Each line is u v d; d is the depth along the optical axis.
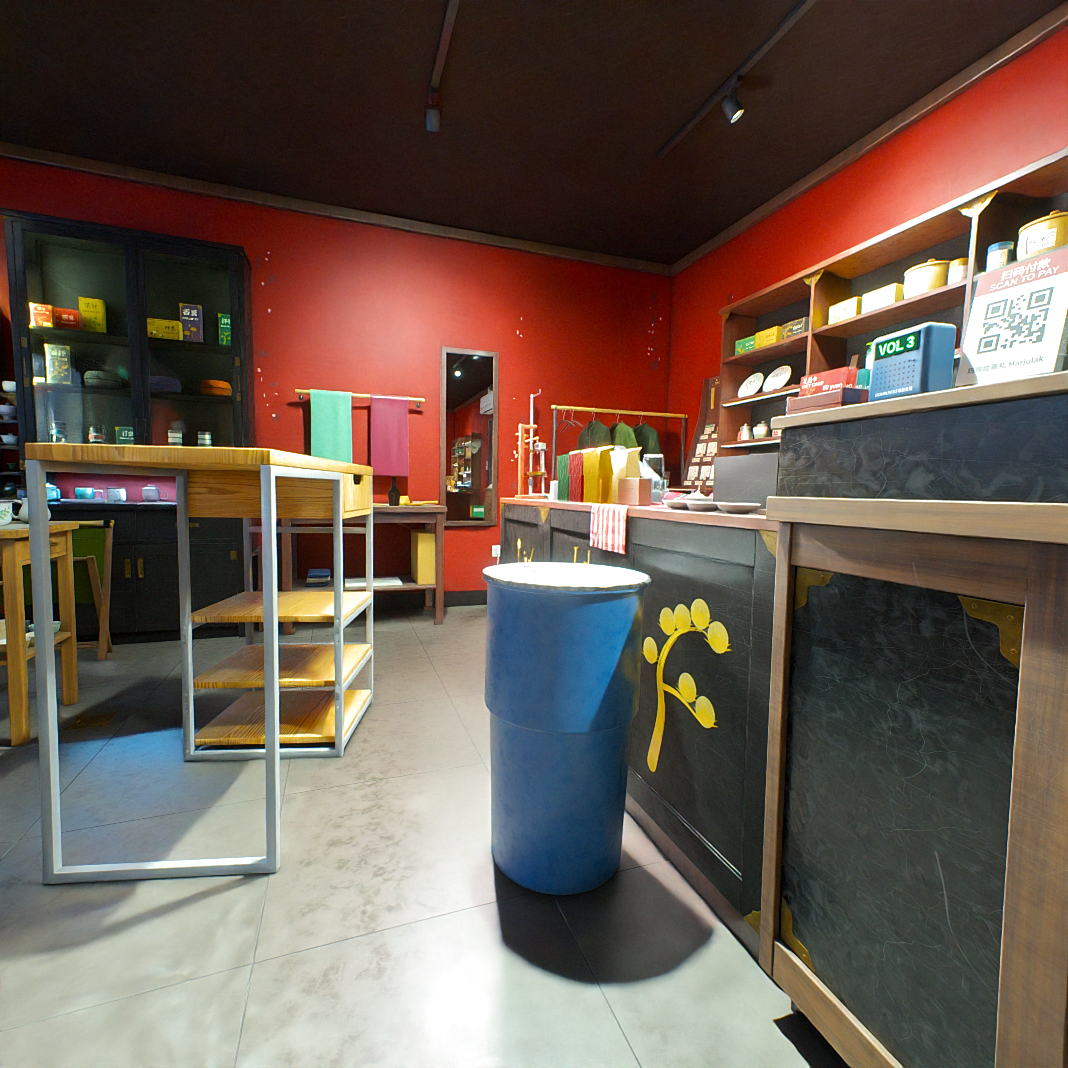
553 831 1.214
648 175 3.274
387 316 3.889
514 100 2.669
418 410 4.009
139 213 3.377
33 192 3.210
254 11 2.218
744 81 2.532
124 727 2.068
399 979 1.033
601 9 2.170
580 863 1.228
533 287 4.225
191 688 1.813
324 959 1.074
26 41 2.416
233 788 1.662
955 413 0.658
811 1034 0.948
